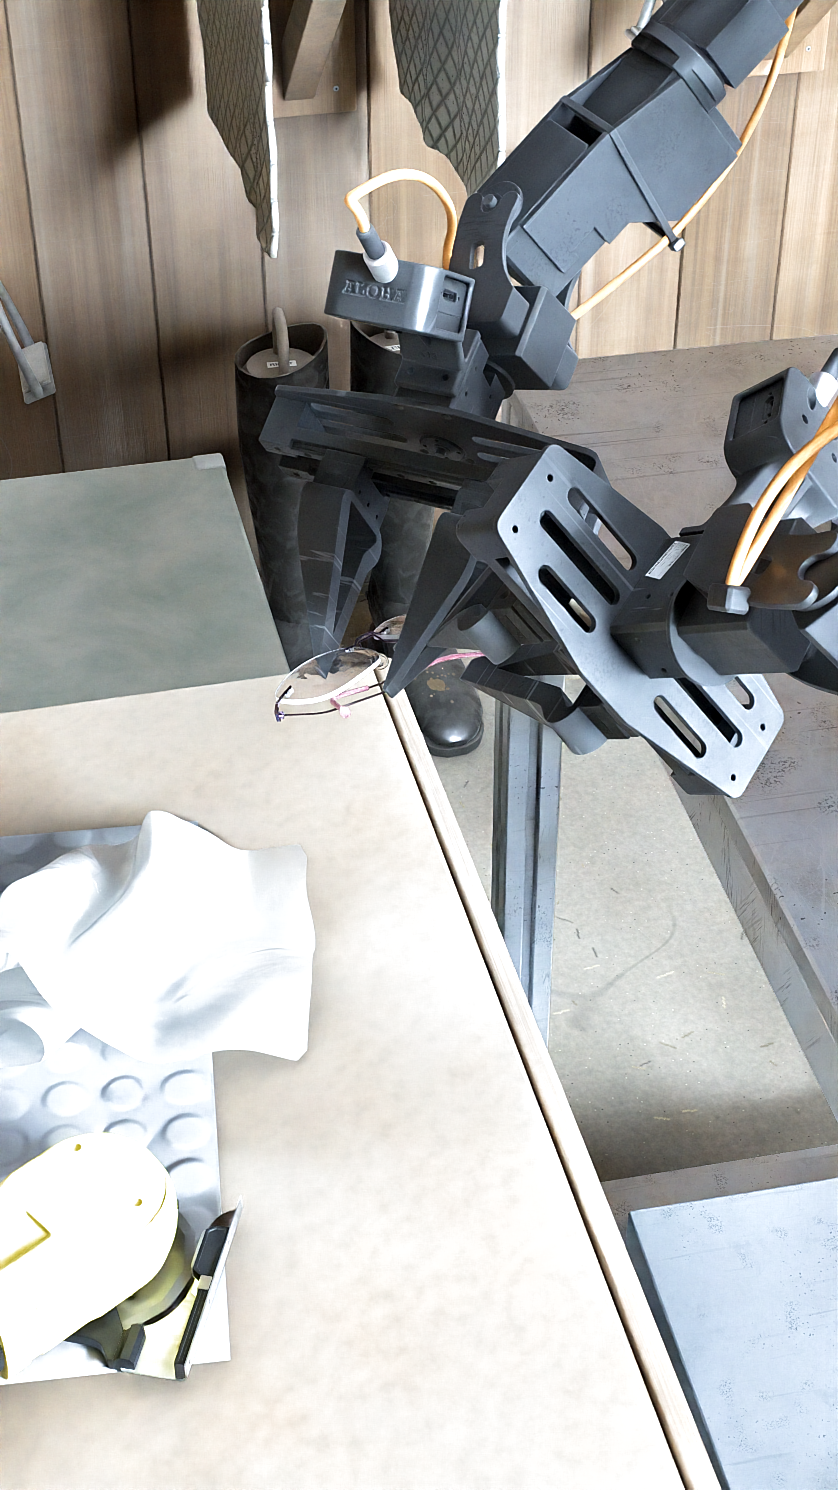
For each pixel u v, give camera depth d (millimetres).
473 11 2000
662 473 1181
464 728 2499
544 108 2535
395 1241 777
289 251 2568
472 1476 696
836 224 2725
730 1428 1457
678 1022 2139
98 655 1734
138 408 2648
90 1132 816
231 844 967
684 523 1136
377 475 885
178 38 2381
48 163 2432
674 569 720
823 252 2745
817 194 2692
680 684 764
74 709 1056
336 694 812
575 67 2513
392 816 984
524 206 871
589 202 877
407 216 2577
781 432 721
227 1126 824
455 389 834
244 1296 757
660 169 885
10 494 1955
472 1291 758
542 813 1470
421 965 900
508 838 1478
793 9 869
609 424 1229
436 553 830
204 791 1000
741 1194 1629
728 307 2761
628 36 2337
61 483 1971
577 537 714
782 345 1314
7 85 2367
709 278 2728
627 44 2510
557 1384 725
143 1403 720
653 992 2176
